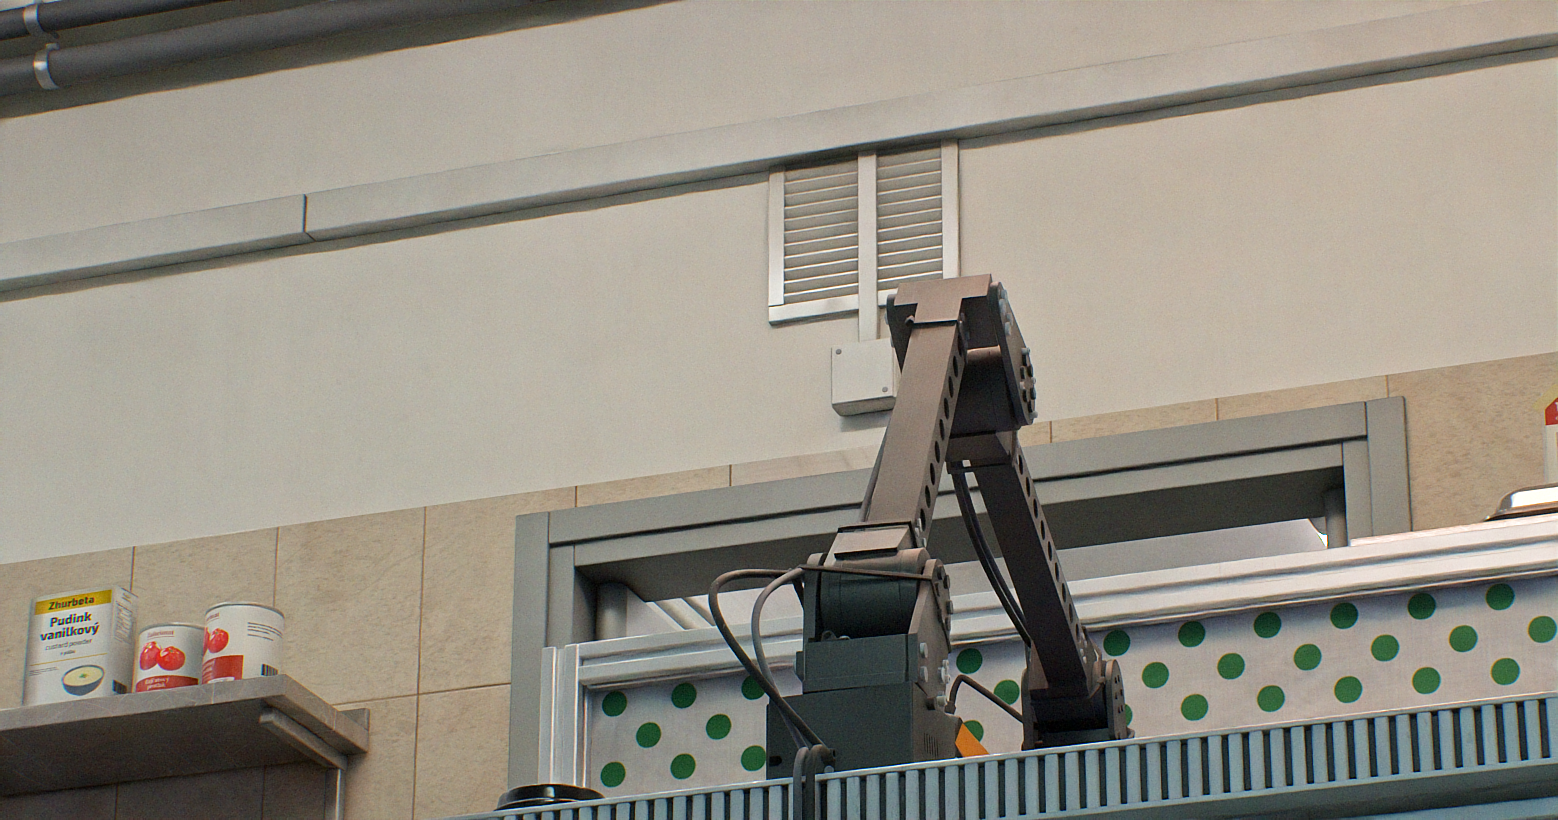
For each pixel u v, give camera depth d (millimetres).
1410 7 5142
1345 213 5064
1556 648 3741
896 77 5348
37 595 5475
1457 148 5047
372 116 5597
